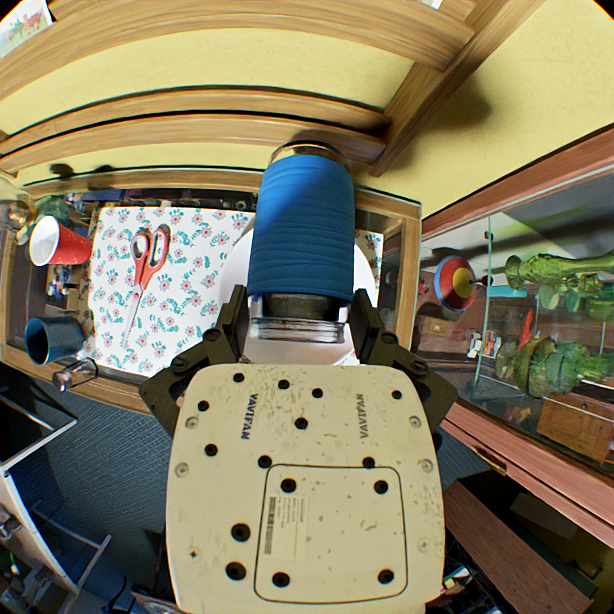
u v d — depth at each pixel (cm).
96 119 16.8
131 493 124.2
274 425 7.8
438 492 6.2
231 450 7.0
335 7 6.9
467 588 155.4
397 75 15.9
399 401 9.0
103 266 34.8
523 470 18.2
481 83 13.2
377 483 6.3
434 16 6.0
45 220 23.4
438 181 34.0
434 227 45.2
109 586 117.0
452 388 11.3
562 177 16.0
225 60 15.4
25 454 62.7
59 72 9.3
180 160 35.6
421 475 6.6
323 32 9.0
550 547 103.8
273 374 9.8
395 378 10.0
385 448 7.3
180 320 37.2
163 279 36.5
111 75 13.5
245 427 7.7
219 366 10.0
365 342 14.0
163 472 127.6
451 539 164.0
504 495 170.7
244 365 10.1
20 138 13.3
